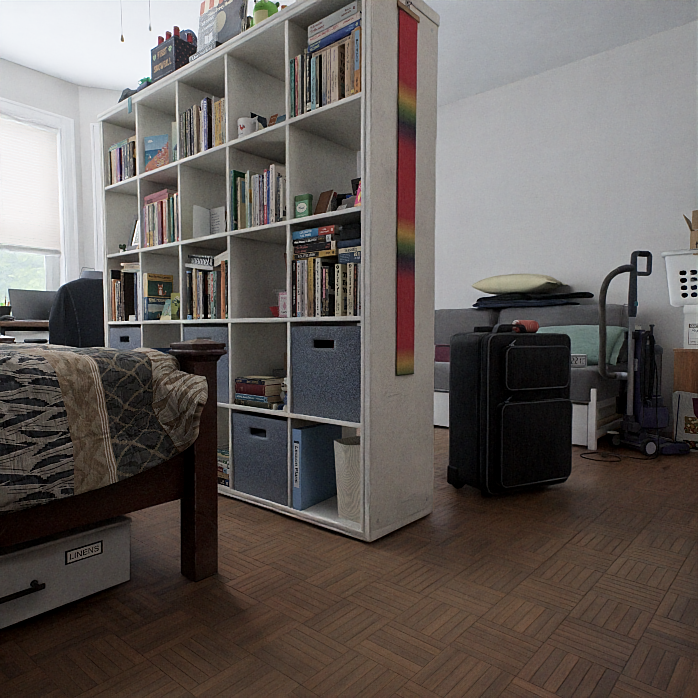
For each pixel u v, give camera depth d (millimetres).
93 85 4455
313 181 2007
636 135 3796
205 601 1376
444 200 4799
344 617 1298
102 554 1394
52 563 1305
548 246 4209
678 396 3134
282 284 2373
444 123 4777
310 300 1875
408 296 1833
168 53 2422
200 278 2306
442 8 3382
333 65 1770
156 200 2527
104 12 3454
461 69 4147
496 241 4488
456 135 4703
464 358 2252
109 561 1409
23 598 1261
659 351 3039
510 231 4407
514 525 1909
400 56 1755
